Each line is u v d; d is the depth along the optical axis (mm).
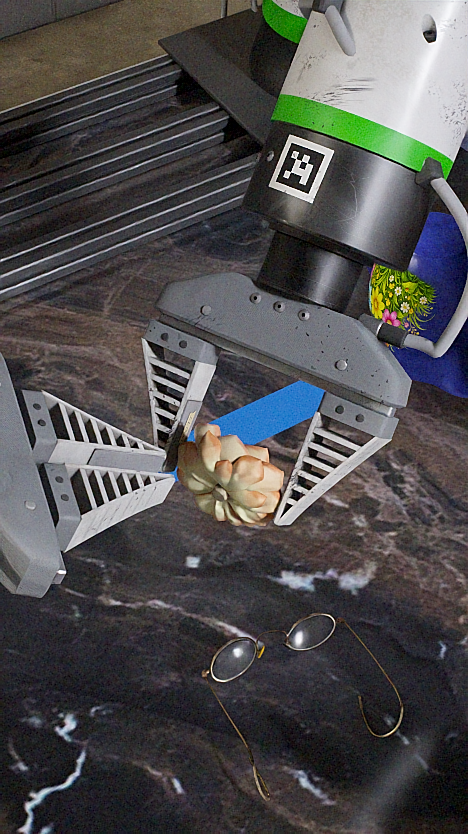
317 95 817
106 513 803
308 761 1078
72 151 1522
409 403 1307
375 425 836
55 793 1057
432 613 1164
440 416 1298
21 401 833
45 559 751
